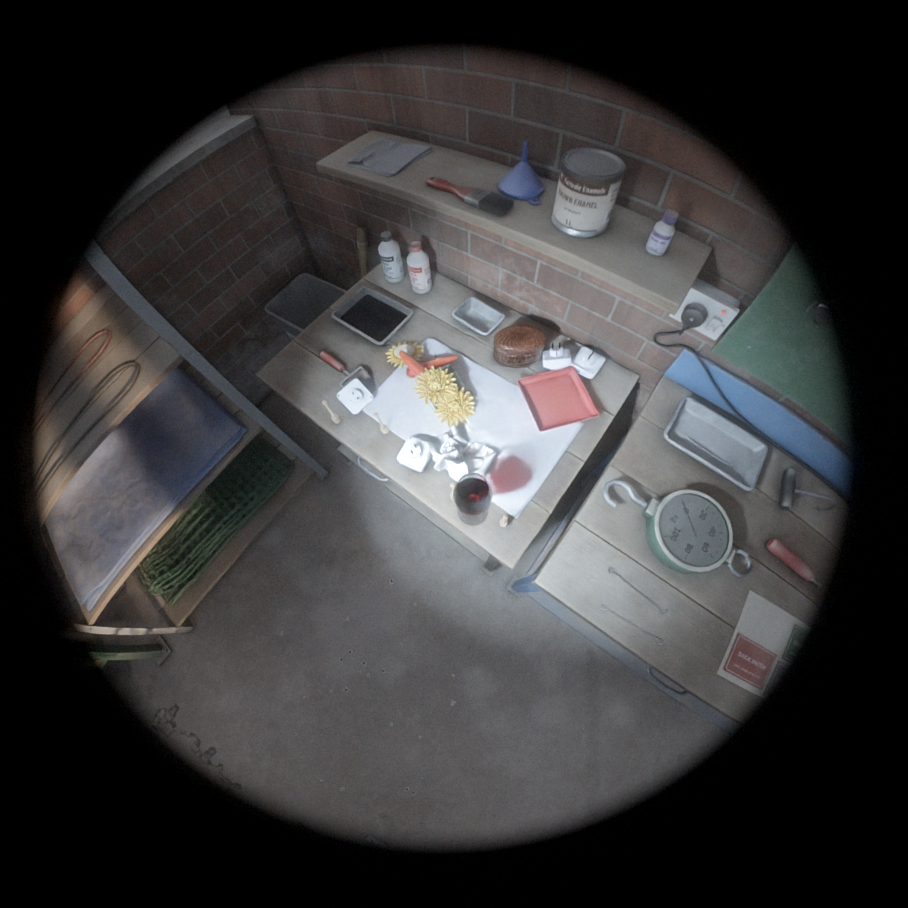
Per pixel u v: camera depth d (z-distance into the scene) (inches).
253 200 53.09
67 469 30.02
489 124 28.23
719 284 26.92
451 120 29.90
